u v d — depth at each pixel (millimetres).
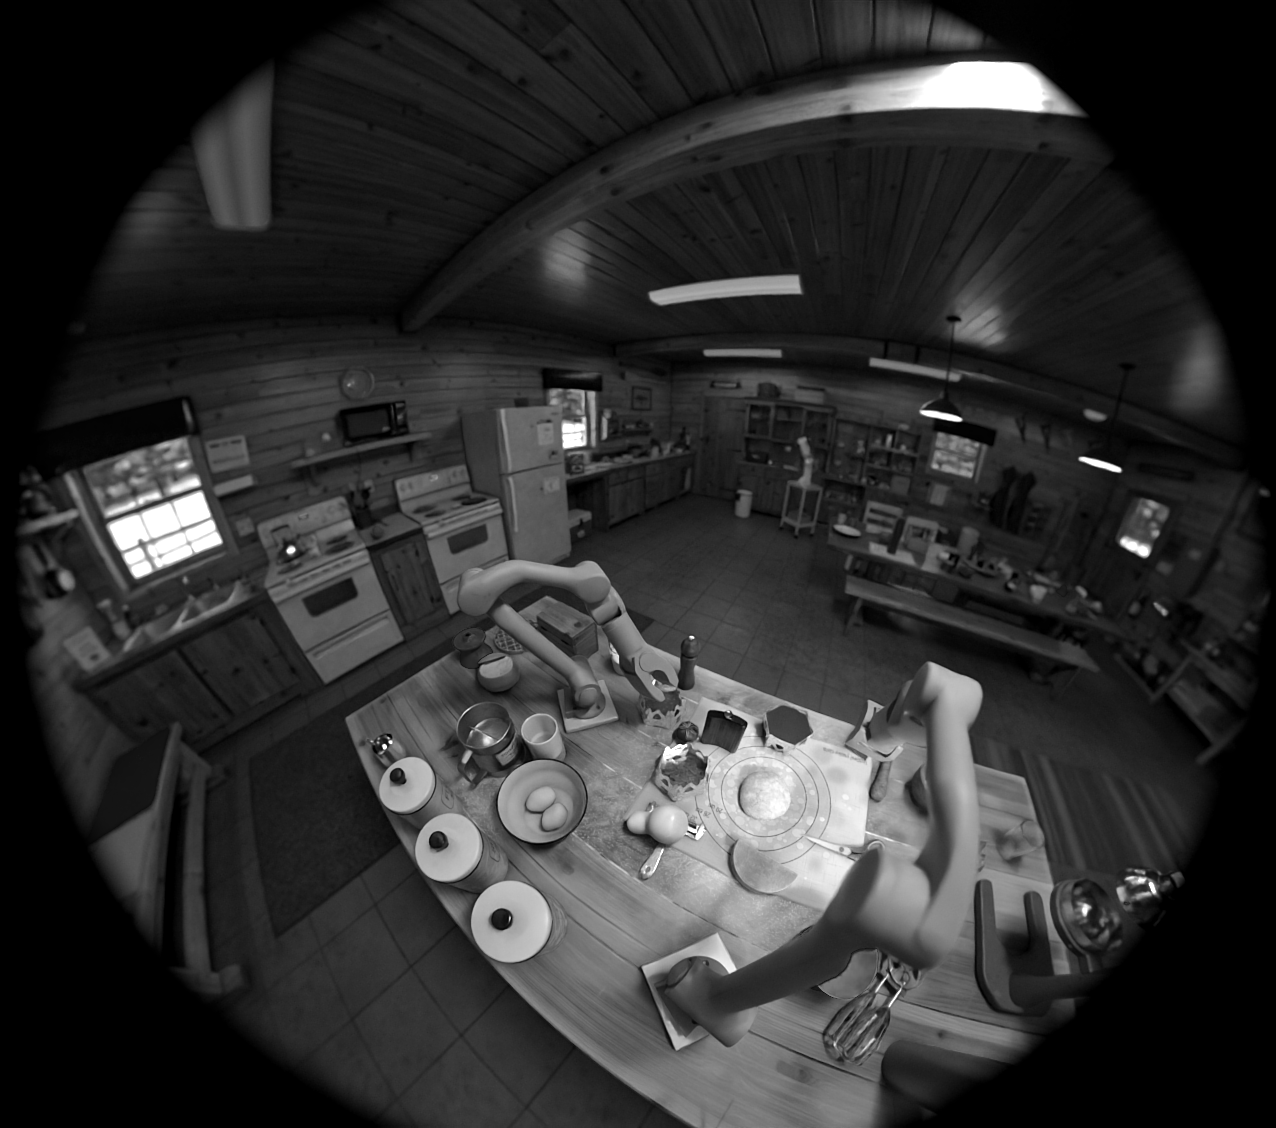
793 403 4328
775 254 1254
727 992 149
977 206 408
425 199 654
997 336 1220
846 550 2128
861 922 94
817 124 310
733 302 2128
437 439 2509
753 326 2727
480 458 2629
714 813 515
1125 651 1334
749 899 353
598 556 3625
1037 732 1088
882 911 92
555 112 398
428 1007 342
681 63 252
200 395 778
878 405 3799
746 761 624
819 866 385
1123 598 1501
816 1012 164
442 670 842
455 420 2600
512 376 2954
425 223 806
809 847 423
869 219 736
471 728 595
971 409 2929
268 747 1009
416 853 290
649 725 725
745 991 136
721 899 359
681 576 3229
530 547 2995
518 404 2710
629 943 295
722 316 2533
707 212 953
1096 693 1118
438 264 1197
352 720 611
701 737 674
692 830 478
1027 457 2603
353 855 735
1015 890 201
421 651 2047
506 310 2217
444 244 1016
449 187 630
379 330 1682
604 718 725
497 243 973
